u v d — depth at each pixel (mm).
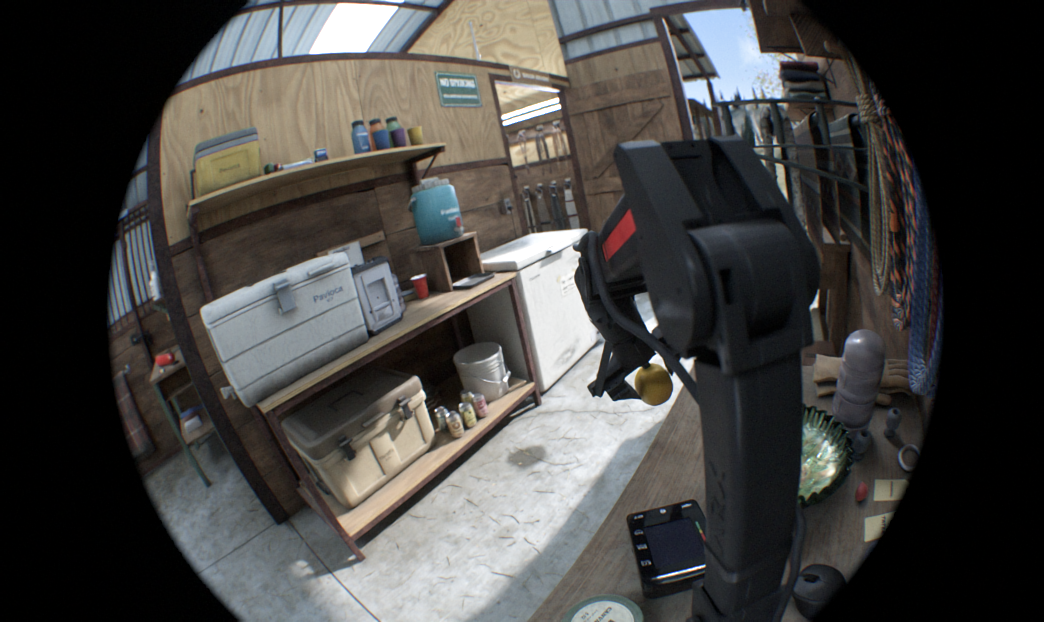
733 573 170
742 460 166
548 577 1140
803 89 1050
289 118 1484
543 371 2294
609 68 3203
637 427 1857
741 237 164
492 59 3858
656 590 315
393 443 1565
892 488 289
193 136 1067
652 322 3026
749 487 166
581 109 3373
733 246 161
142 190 3006
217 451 2219
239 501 1652
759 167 182
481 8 3595
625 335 468
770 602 168
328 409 1509
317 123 1619
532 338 2202
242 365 1004
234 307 973
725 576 175
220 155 1036
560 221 4192
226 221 1309
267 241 1500
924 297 220
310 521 1526
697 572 313
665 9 2576
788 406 165
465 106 2436
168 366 1702
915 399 405
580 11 3114
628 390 524
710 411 192
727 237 165
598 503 1443
